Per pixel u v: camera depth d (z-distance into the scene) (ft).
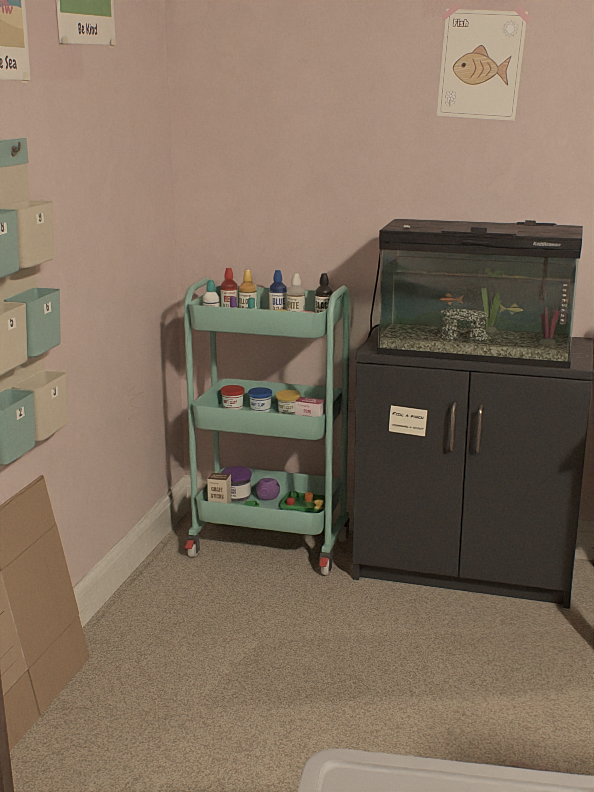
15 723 7.173
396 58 8.941
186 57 9.463
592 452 9.570
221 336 10.267
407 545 9.149
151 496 10.057
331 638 8.512
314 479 10.268
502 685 7.858
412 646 8.392
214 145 9.655
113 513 9.213
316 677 7.965
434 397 8.633
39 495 7.698
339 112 9.228
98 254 8.478
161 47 9.365
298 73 9.221
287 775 6.858
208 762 6.988
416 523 9.055
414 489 8.956
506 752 7.086
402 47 8.897
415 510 9.017
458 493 8.850
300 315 8.790
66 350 8.076
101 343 8.676
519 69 8.682
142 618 8.827
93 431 8.671
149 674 8.008
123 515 9.434
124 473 9.375
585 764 6.962
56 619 7.788
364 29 8.939
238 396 9.898
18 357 6.924
